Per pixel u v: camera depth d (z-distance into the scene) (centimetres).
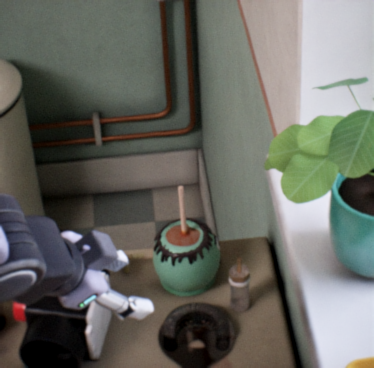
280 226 102.8
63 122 259.4
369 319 89.8
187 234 123.2
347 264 92.9
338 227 91.0
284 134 89.9
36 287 68.5
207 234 123.2
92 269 75.0
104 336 120.0
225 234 218.6
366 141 81.8
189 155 271.4
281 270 128.3
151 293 126.2
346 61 100.9
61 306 114.3
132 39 249.4
